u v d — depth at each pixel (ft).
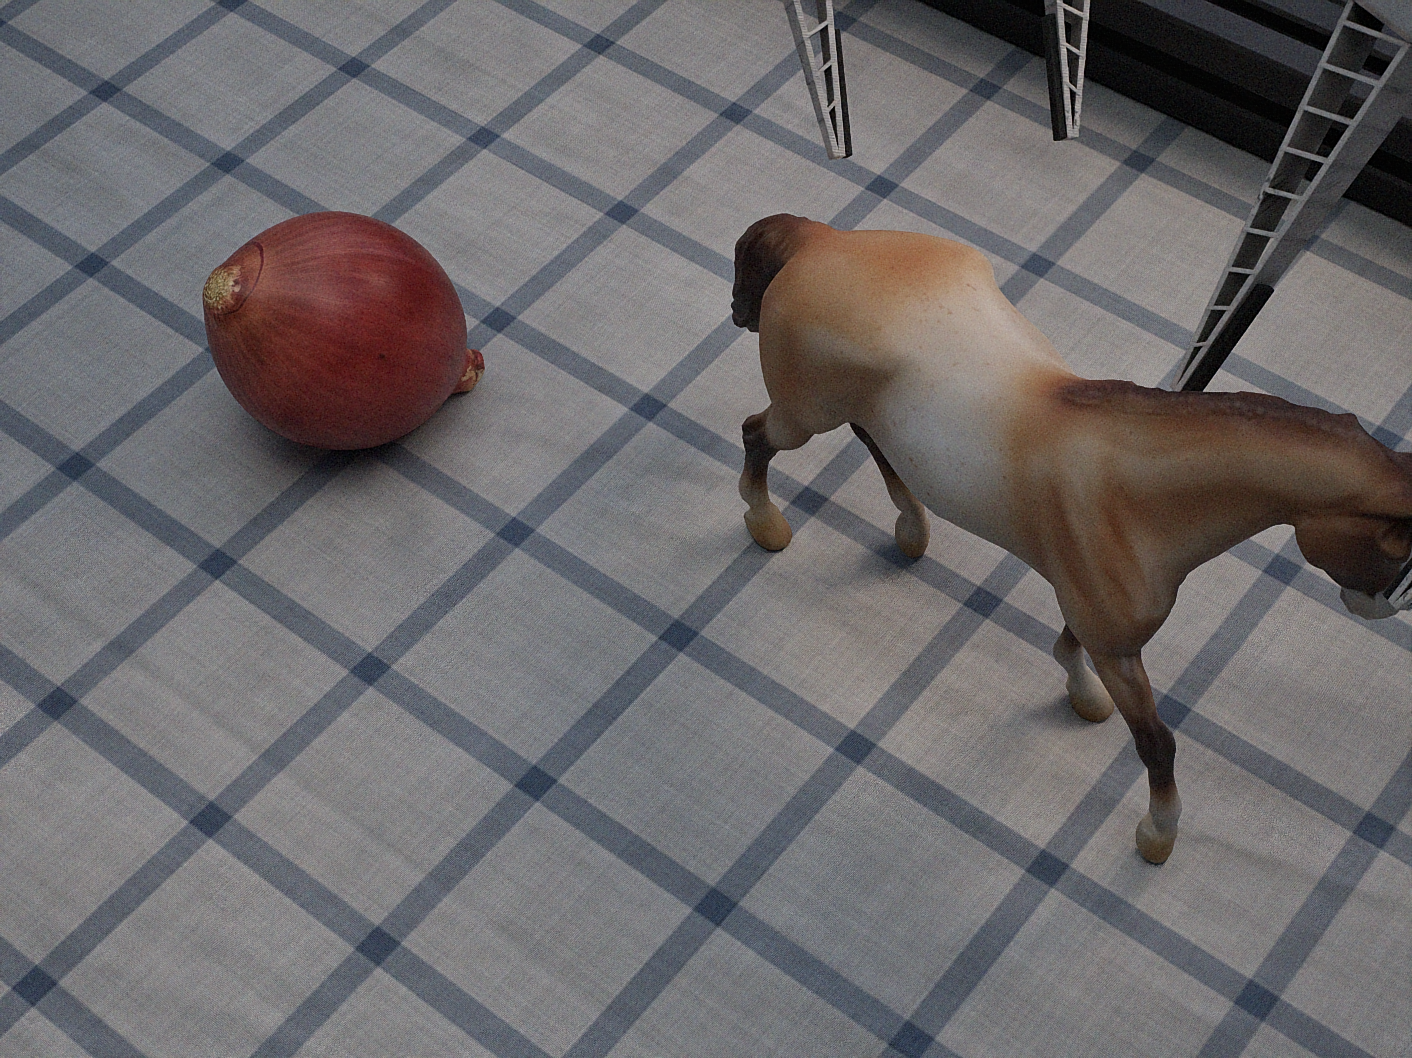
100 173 2.506
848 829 1.952
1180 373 1.697
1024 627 2.083
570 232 2.429
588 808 1.972
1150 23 2.448
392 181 2.486
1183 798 1.963
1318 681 2.037
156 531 2.181
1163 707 2.024
